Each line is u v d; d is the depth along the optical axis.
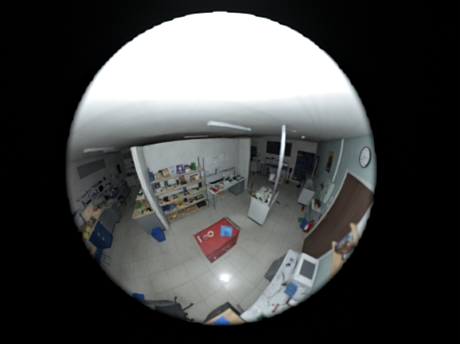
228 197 3.452
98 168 1.225
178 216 2.250
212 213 2.608
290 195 3.004
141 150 1.391
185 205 2.317
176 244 1.432
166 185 2.057
